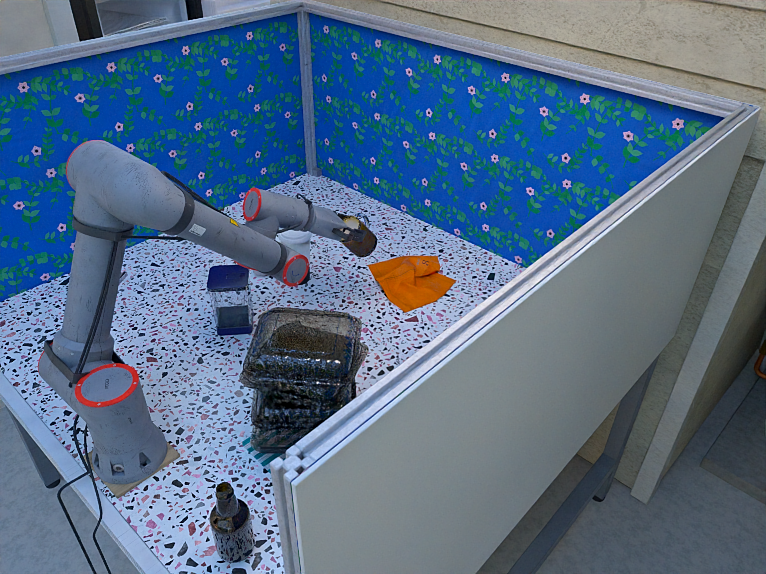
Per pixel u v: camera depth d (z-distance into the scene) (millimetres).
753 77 1354
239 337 1660
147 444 1276
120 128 1822
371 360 1596
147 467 1280
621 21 1506
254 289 1835
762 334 2659
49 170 1720
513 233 1922
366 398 624
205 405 1463
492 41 1782
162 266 1924
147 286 1839
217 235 1220
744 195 1470
